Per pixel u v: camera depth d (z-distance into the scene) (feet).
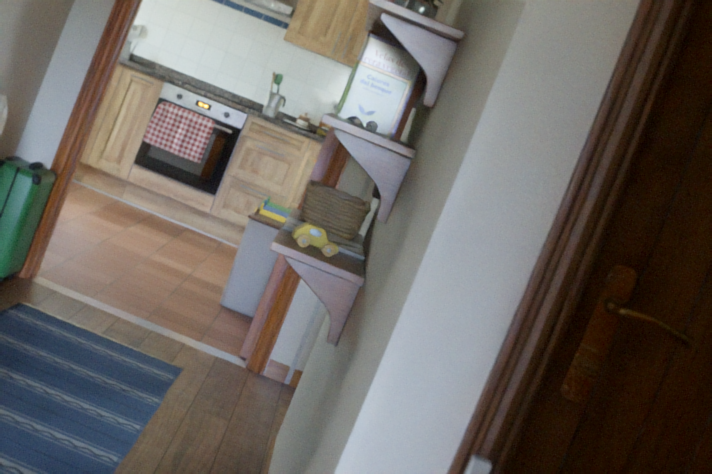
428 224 6.917
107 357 16.896
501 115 6.396
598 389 6.861
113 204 30.865
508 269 6.456
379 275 9.059
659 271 6.811
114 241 25.894
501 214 6.435
